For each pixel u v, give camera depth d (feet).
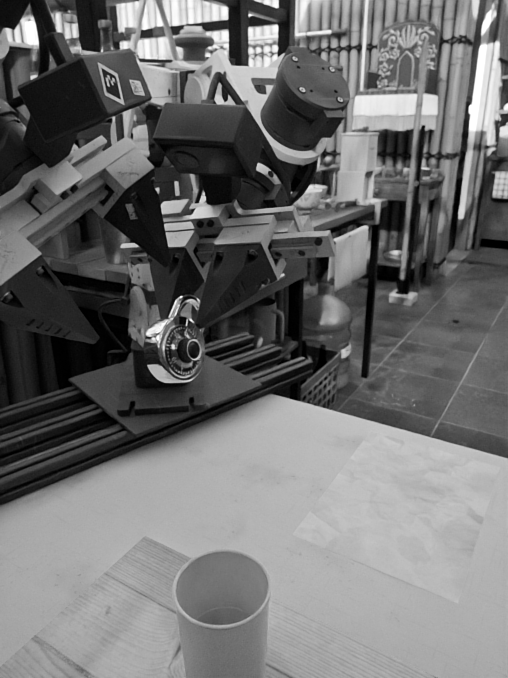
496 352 9.515
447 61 11.774
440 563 1.835
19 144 1.120
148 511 2.095
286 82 1.355
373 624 1.616
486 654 1.523
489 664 1.495
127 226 1.369
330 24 12.864
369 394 8.099
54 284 1.105
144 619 1.635
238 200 1.456
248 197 1.472
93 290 4.590
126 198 1.314
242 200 1.459
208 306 1.317
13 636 1.589
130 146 1.362
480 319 11.090
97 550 1.906
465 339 10.090
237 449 2.485
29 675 1.472
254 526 2.012
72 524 2.030
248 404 2.879
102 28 4.592
